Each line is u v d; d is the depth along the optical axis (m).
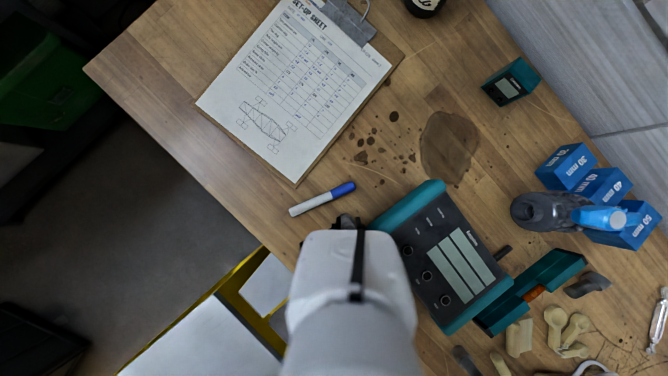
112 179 1.116
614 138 0.329
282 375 0.078
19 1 0.581
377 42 0.302
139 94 0.284
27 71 0.723
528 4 0.292
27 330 1.055
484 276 0.293
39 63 0.734
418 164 0.321
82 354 1.139
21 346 0.996
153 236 1.148
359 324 0.082
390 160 0.317
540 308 0.350
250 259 0.523
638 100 0.278
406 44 0.310
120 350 1.166
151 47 0.283
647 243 0.360
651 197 0.349
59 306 1.129
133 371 0.347
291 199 0.308
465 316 0.291
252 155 0.300
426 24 0.310
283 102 0.295
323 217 0.313
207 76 0.290
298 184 0.304
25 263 1.104
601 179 0.309
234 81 0.288
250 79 0.290
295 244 0.312
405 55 0.310
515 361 0.352
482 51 0.319
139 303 1.161
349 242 0.176
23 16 0.696
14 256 1.098
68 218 1.109
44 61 0.754
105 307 1.147
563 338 0.347
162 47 0.284
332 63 0.297
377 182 0.317
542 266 0.331
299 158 0.301
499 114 0.327
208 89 0.286
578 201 0.280
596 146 0.356
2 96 0.724
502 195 0.334
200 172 0.296
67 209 1.106
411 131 0.317
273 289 0.894
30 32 0.700
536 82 0.271
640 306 0.366
